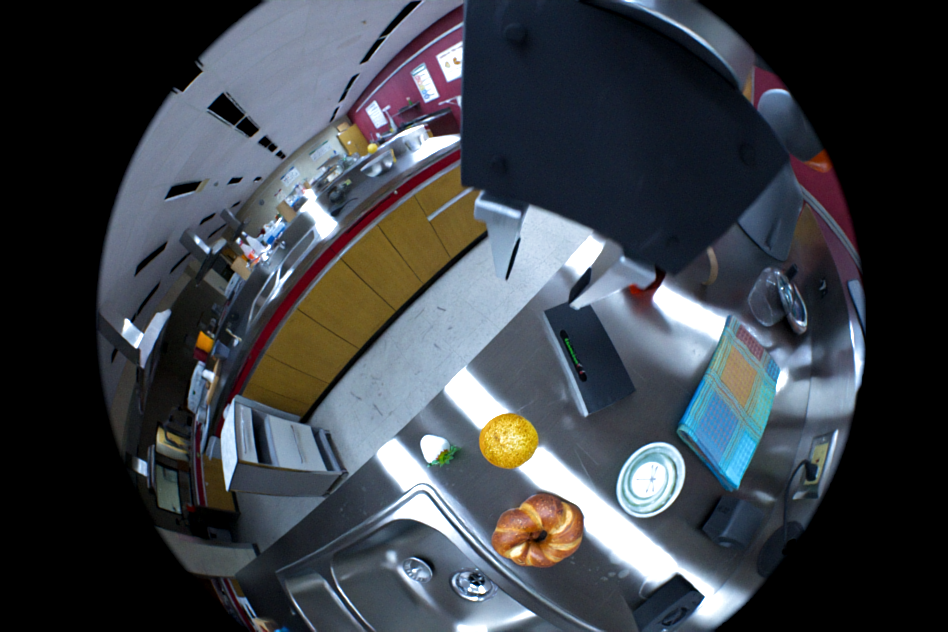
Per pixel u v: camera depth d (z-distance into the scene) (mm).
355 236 1133
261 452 771
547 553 152
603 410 245
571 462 226
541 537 183
